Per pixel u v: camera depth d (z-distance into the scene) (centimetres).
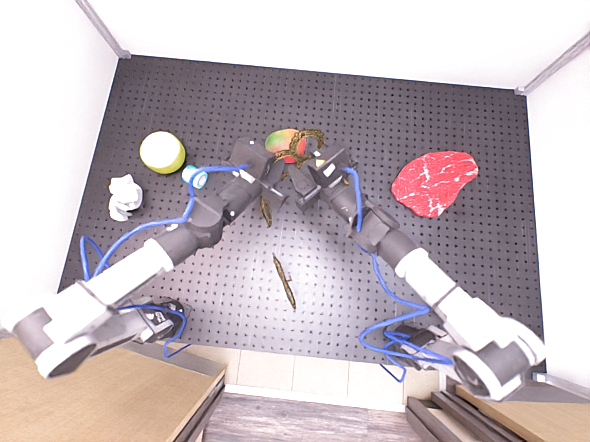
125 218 80.9
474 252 80.6
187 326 76.0
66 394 86.0
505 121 89.0
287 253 80.1
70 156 77.4
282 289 78.1
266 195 54.7
